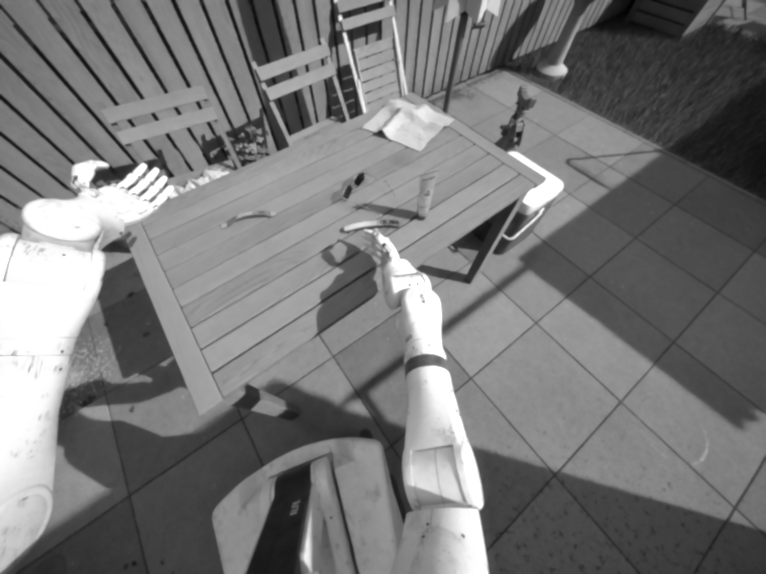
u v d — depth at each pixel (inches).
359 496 33.88
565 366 55.92
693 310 61.67
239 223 36.37
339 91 60.53
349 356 57.17
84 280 15.00
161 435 50.42
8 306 12.93
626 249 69.80
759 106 98.43
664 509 44.85
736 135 88.38
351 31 71.58
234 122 70.00
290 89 54.53
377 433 50.38
